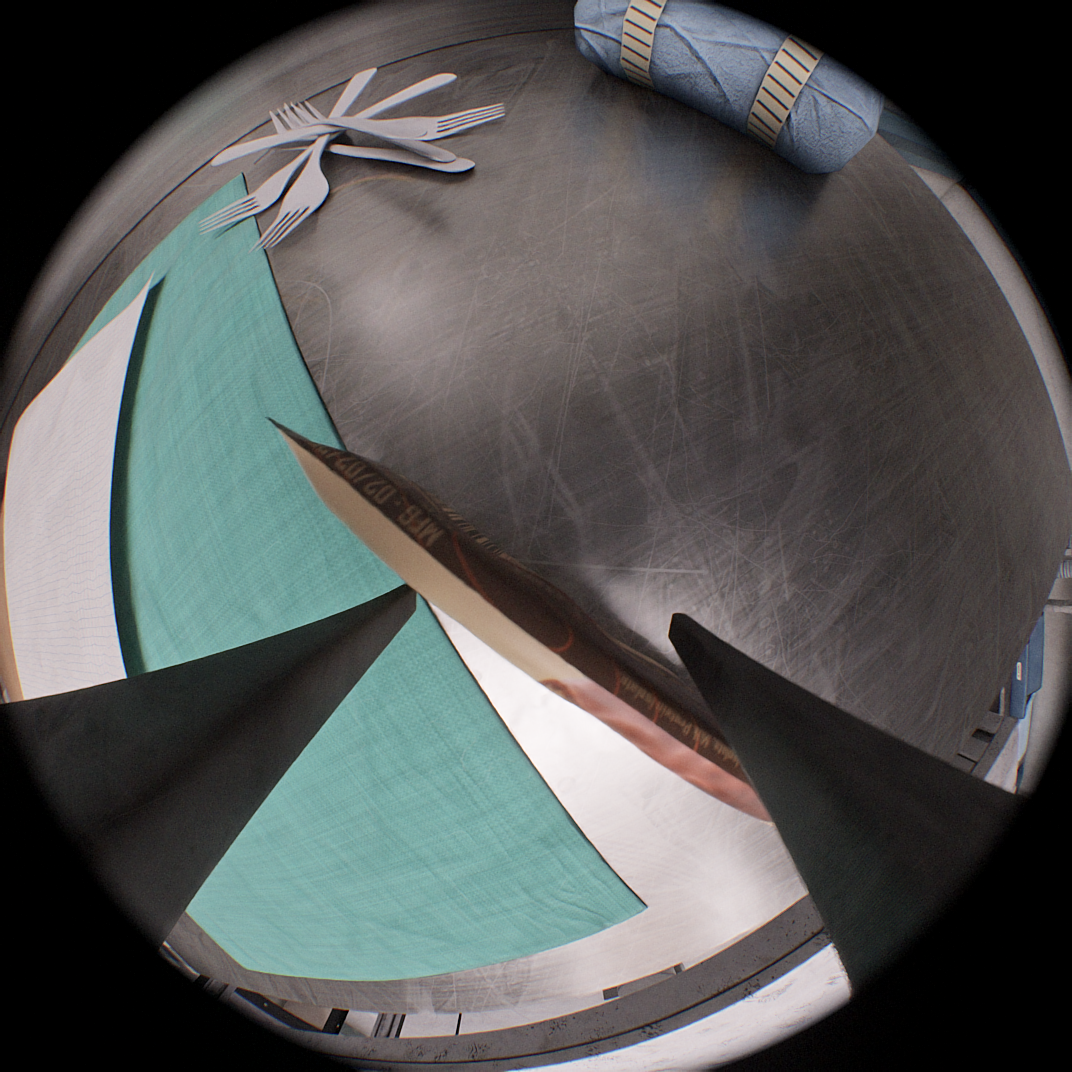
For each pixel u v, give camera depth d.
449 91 0.143
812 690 0.125
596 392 0.131
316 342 0.133
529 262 0.134
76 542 0.125
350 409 0.131
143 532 0.128
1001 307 0.135
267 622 0.126
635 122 0.139
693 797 0.123
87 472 0.130
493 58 0.146
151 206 0.141
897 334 0.132
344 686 0.059
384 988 0.116
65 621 0.122
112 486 0.130
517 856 0.121
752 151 0.139
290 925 0.118
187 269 0.136
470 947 0.117
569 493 0.129
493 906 0.119
